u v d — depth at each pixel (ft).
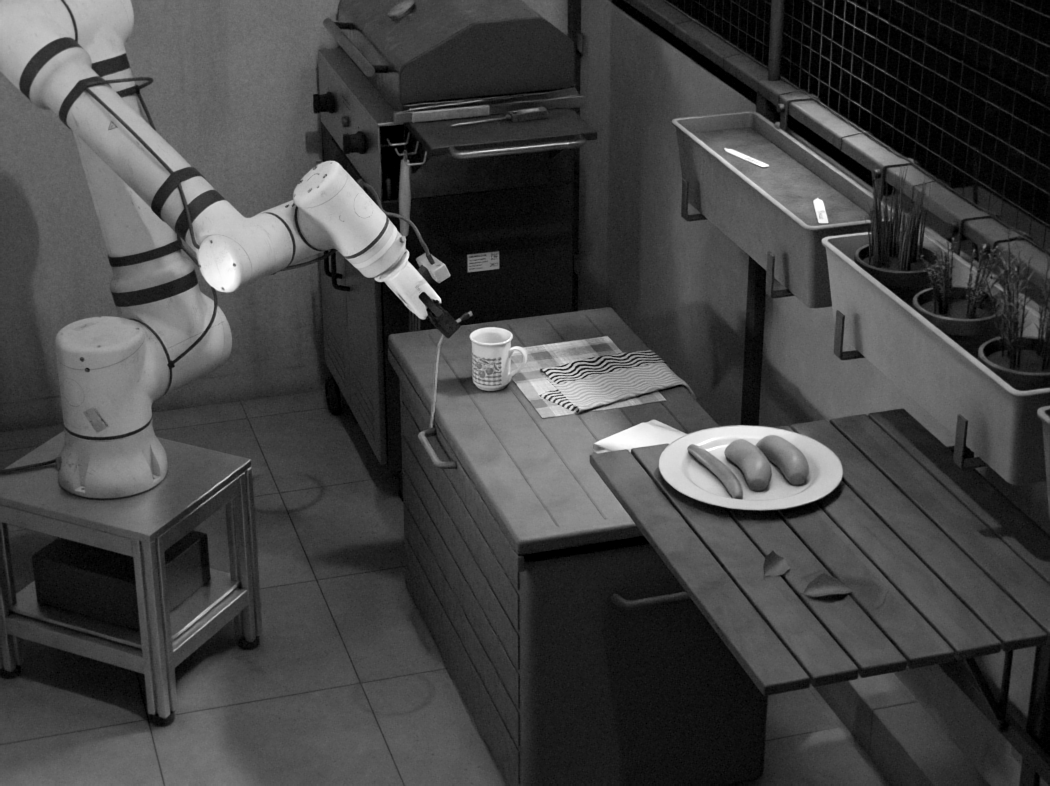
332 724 12.018
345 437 15.520
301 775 11.556
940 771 11.023
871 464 9.823
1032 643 8.406
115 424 11.711
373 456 15.224
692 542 9.134
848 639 8.383
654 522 9.307
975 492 9.553
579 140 12.779
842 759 11.684
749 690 11.155
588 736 10.950
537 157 13.722
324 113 14.984
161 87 14.894
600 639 10.710
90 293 15.375
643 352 12.373
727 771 11.344
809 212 10.762
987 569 8.898
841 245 10.202
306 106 15.286
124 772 11.587
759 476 9.500
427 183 13.558
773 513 9.378
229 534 12.439
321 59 14.832
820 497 9.394
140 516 11.633
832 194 11.021
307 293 15.911
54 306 15.332
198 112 15.054
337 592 13.409
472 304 14.026
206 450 12.401
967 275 9.818
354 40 14.418
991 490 9.570
